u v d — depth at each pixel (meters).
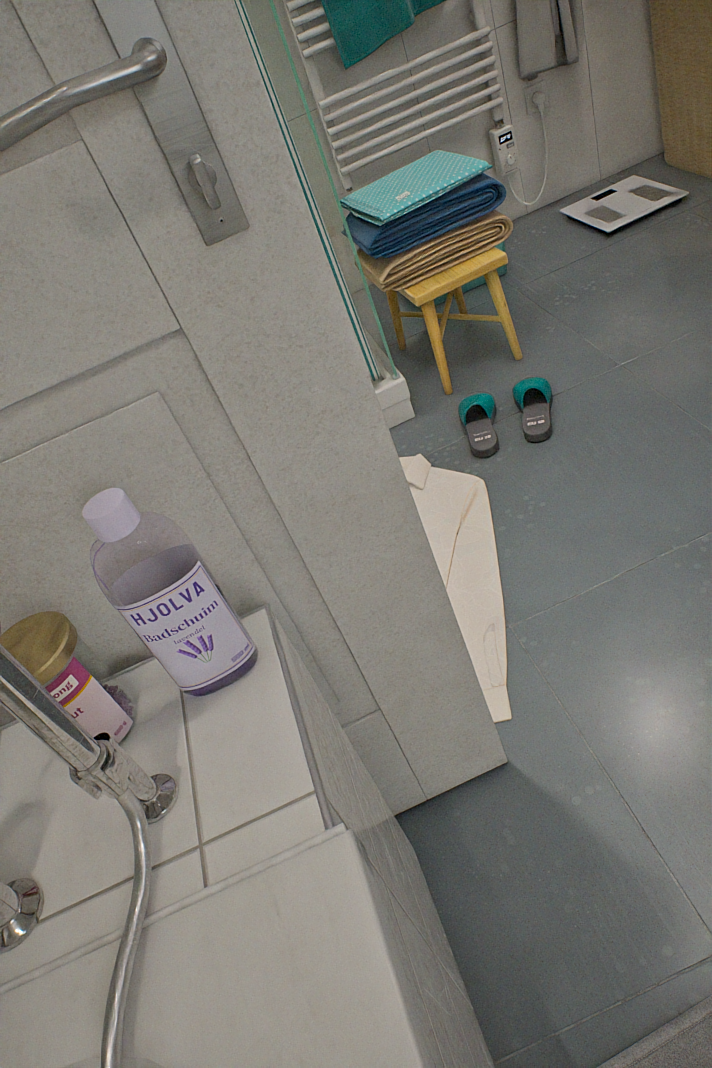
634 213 2.399
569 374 1.915
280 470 0.763
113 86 0.489
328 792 0.630
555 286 2.272
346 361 0.715
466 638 1.397
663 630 1.280
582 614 1.359
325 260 0.655
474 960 1.005
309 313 0.678
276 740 0.650
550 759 1.177
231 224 0.611
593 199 2.575
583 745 1.176
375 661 0.966
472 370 2.078
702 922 0.953
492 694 1.292
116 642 0.832
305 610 0.891
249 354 0.684
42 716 0.507
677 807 1.063
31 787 0.701
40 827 0.664
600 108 2.588
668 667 1.227
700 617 1.276
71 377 0.651
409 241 1.829
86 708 0.663
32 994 0.553
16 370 0.634
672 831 1.042
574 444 1.710
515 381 1.971
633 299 2.077
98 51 0.527
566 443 1.721
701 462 1.540
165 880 0.586
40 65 0.528
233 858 0.581
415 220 1.809
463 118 2.393
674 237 2.256
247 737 0.663
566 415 1.797
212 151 0.577
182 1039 0.497
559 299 2.208
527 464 1.712
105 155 0.564
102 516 0.578
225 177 0.590
